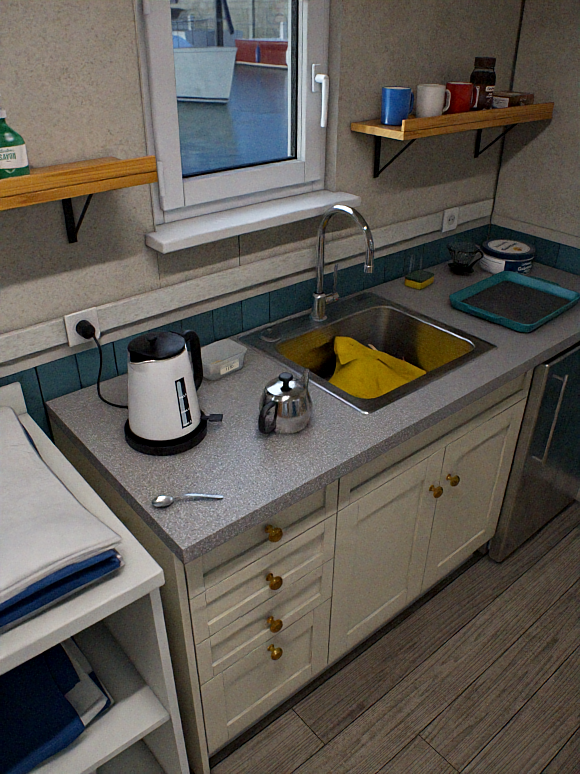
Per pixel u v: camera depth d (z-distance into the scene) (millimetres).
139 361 1362
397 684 1870
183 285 1631
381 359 1923
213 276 1682
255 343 1769
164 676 1239
